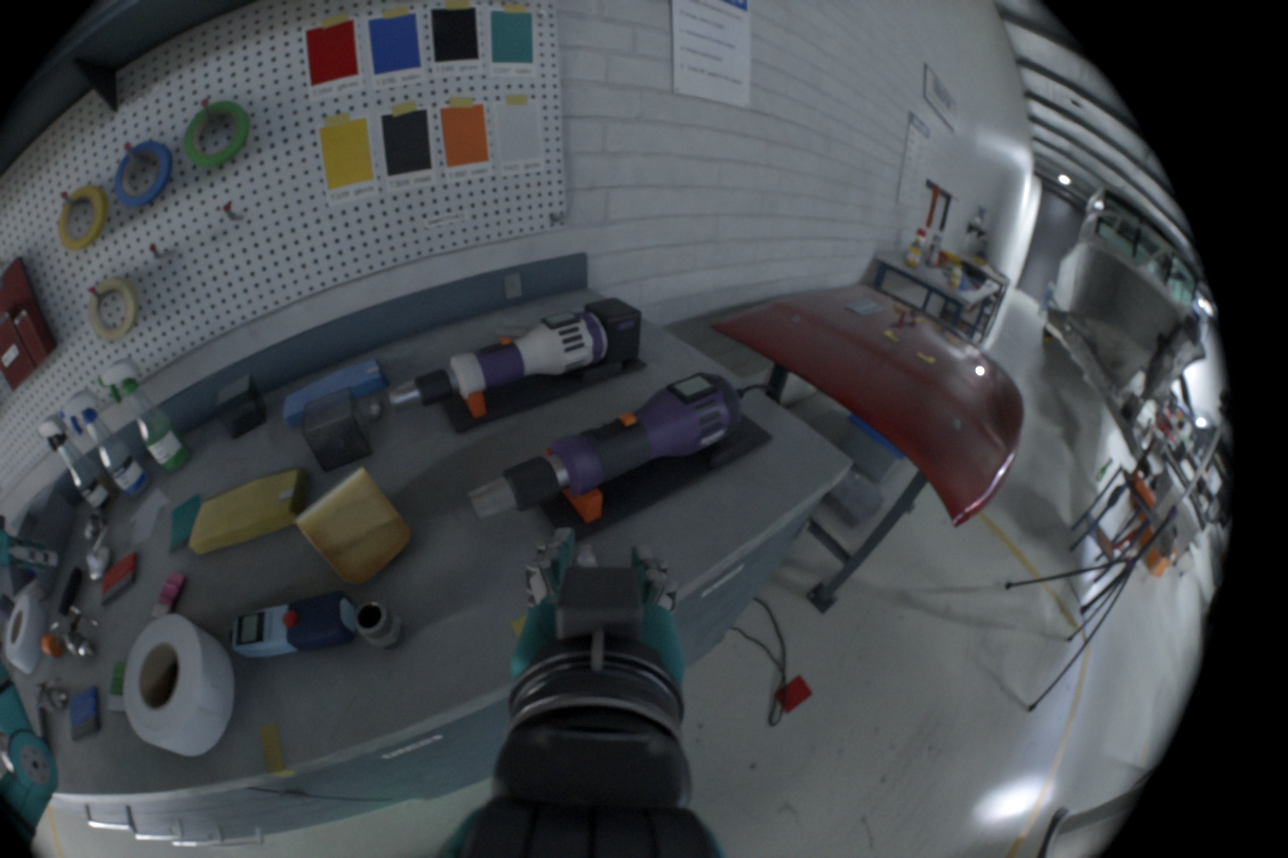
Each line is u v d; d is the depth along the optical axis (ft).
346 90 1.353
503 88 1.764
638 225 2.975
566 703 0.360
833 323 3.042
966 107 3.584
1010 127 5.409
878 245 5.019
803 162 3.218
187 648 0.848
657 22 1.718
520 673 0.449
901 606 3.742
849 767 2.580
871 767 2.505
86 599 1.028
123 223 1.014
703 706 3.336
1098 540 2.783
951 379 2.401
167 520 1.457
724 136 2.675
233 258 1.633
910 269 4.613
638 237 3.055
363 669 1.040
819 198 3.694
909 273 4.665
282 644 1.002
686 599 1.477
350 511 1.193
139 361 1.549
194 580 1.221
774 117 2.687
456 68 1.548
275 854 1.950
